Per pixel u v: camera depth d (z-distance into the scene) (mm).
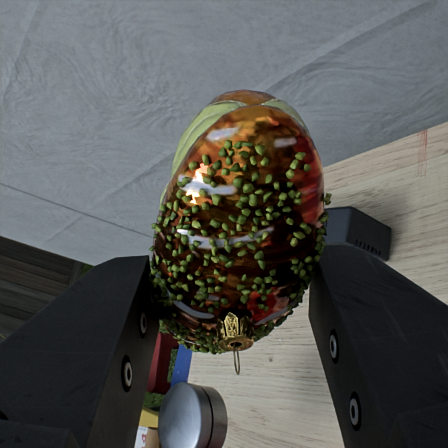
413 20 388
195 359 546
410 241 338
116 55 538
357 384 73
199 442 287
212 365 511
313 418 356
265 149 85
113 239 1457
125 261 119
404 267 335
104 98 641
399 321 83
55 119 721
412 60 450
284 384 402
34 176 1007
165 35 491
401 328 81
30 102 673
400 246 345
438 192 327
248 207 90
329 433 334
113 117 693
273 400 406
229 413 453
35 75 595
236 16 445
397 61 459
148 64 550
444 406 51
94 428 63
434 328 79
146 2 439
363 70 491
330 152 696
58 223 1382
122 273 112
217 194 88
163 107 646
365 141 644
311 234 100
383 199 377
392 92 517
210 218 91
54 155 870
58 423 62
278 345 429
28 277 3427
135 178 925
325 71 509
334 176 443
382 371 69
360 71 494
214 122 88
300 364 395
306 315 412
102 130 740
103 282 108
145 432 1051
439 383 64
